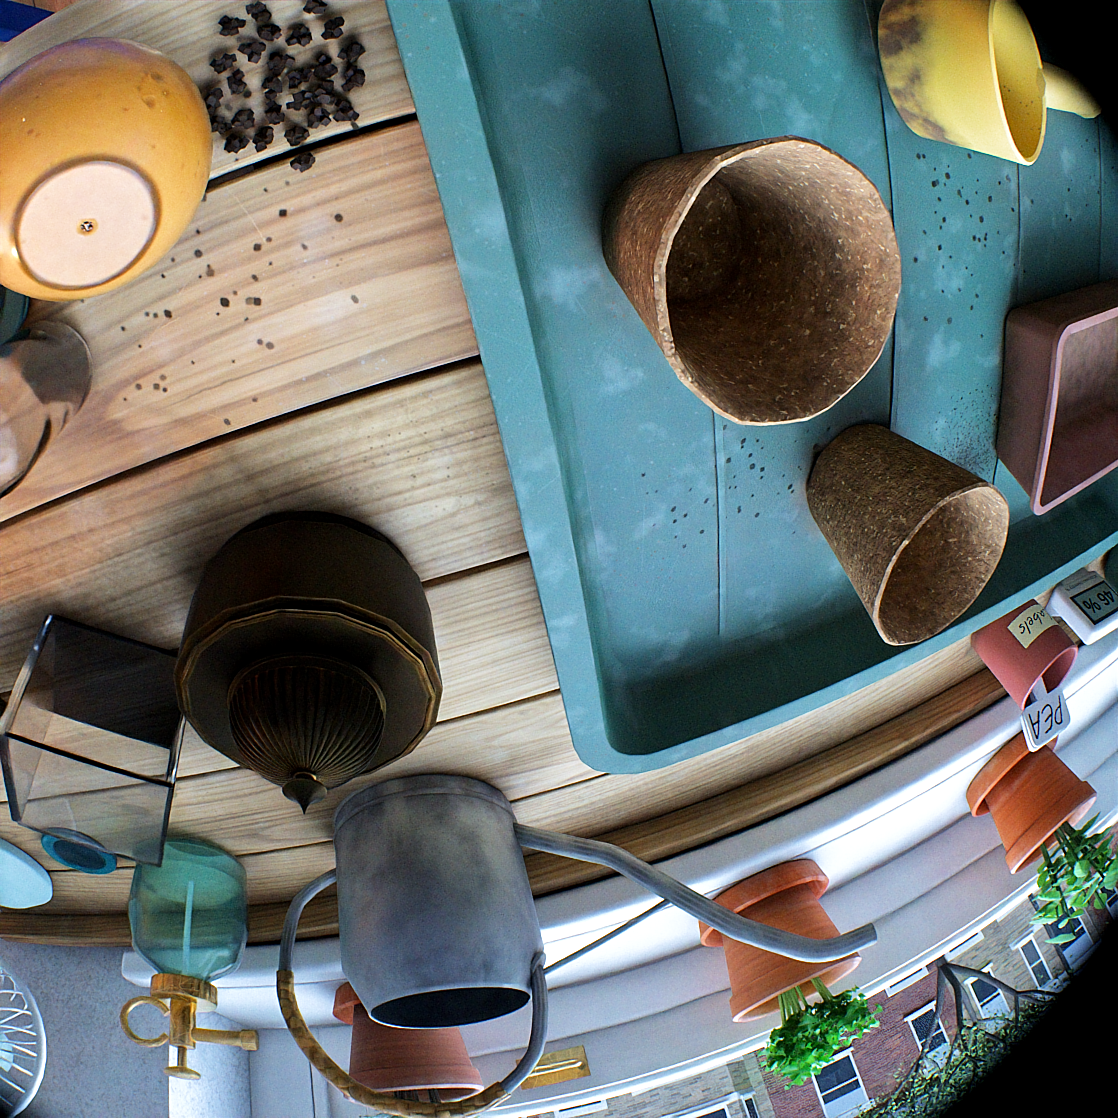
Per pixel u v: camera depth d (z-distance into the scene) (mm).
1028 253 234
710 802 432
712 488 283
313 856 405
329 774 213
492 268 180
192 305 212
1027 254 234
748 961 366
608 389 250
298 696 209
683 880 397
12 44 142
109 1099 320
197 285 209
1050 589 401
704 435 267
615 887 407
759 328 206
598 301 231
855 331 174
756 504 291
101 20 148
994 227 225
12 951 442
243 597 215
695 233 216
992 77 126
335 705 213
